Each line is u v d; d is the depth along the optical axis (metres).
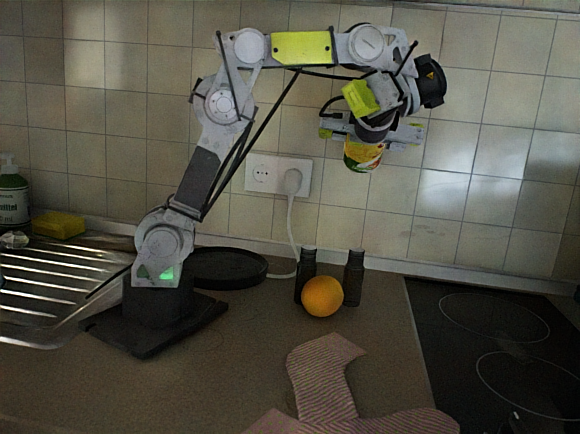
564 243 0.863
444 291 0.829
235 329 0.630
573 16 0.767
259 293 0.757
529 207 0.858
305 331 0.643
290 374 0.527
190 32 0.882
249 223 0.960
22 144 1.003
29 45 0.943
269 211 0.946
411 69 0.555
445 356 0.599
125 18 0.896
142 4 0.883
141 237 0.569
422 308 0.745
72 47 0.929
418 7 0.804
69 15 0.913
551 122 0.815
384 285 0.845
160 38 0.894
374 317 0.707
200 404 0.467
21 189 0.946
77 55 0.931
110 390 0.475
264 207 0.946
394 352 0.607
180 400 0.470
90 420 0.428
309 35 0.531
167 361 0.538
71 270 0.787
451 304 0.772
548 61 0.791
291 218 0.942
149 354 0.537
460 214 0.883
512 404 0.506
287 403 0.481
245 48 0.516
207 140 0.550
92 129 0.966
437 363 0.580
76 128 0.972
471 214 0.879
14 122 0.993
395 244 0.919
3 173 0.934
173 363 0.535
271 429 0.434
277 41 0.527
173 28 0.885
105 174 0.988
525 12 0.778
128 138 0.958
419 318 0.707
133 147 0.961
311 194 0.922
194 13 0.871
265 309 0.700
